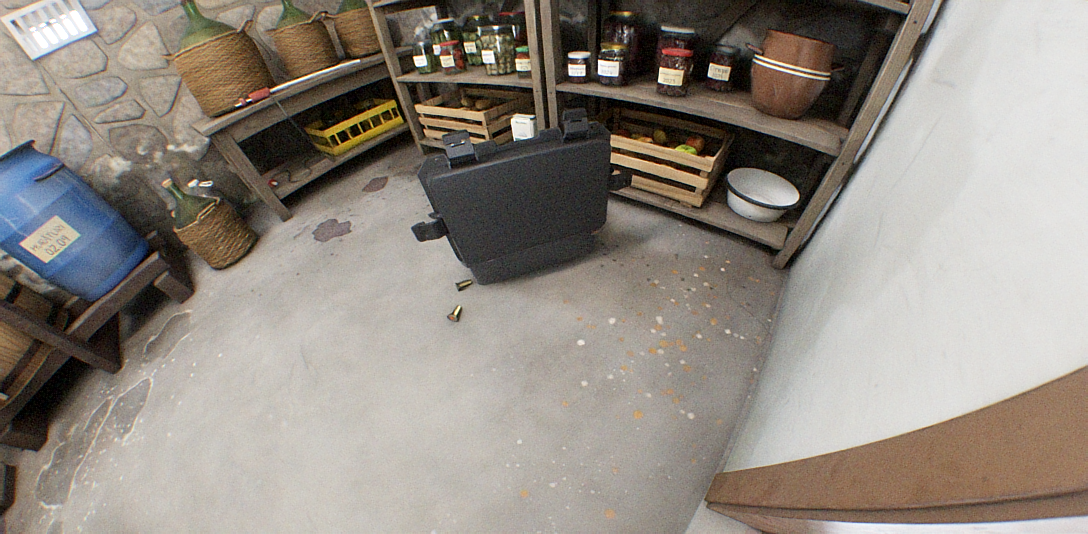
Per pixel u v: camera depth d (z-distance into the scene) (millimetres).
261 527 438
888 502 164
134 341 712
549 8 667
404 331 808
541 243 802
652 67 998
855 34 607
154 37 554
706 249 1021
